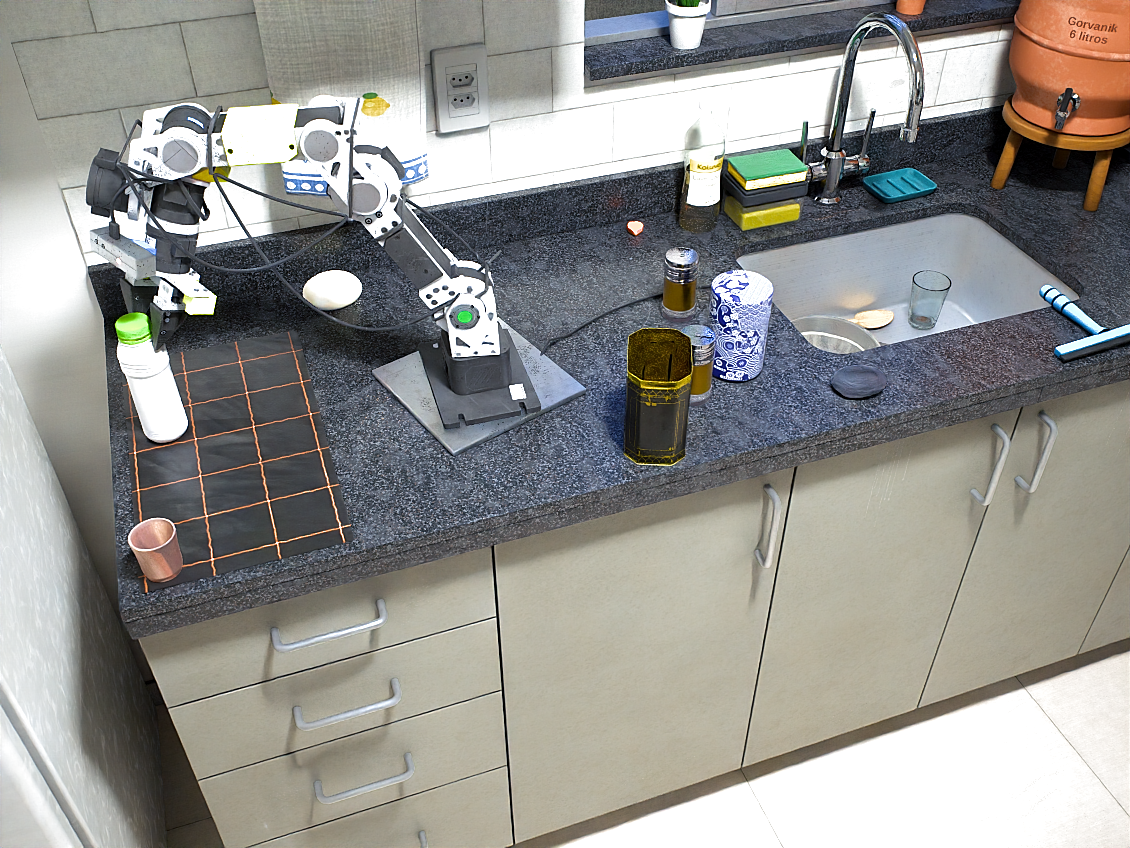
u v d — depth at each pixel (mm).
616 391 1437
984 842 1902
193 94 1436
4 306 1532
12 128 1390
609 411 1405
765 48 1658
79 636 1567
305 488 1296
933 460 1530
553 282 1639
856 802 1961
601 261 1683
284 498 1284
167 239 1224
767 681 1750
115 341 1529
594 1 2819
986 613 1859
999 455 1526
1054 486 1681
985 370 1468
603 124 1673
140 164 1159
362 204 1216
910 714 2103
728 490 1416
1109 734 2067
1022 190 1849
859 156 1796
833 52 1735
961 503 1622
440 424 1374
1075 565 1861
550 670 1528
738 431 1374
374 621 1291
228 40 1408
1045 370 1467
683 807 1956
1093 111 1664
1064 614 1961
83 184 1459
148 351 1272
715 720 1770
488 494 1289
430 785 1603
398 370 1460
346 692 1404
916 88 1523
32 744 1236
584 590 1442
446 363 1417
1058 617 1960
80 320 1584
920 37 1774
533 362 1472
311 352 1506
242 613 1252
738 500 1436
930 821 1933
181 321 1257
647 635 1556
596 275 1653
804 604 1646
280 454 1344
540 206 1705
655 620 1540
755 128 1774
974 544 1709
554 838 1912
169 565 1172
